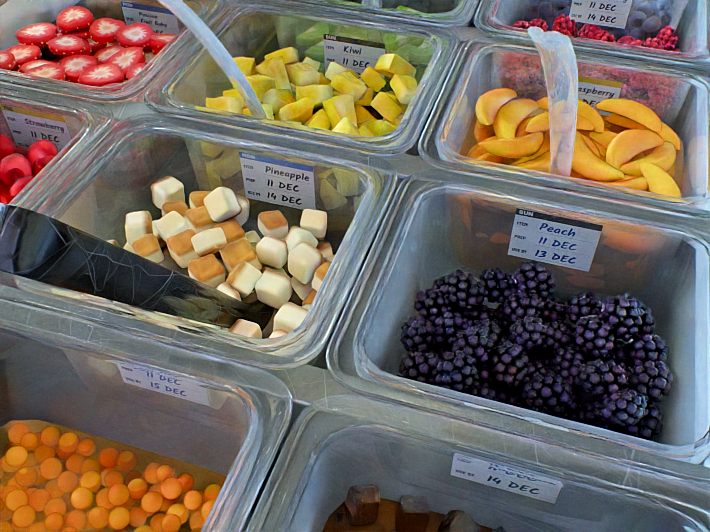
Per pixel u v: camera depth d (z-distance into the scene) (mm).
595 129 525
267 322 442
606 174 479
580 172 489
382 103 533
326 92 540
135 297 325
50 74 555
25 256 263
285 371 342
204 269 428
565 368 404
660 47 630
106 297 310
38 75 554
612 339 404
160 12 648
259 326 404
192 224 458
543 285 429
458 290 434
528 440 317
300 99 549
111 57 584
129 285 319
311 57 650
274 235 463
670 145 510
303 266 431
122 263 312
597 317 409
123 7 656
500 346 400
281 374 340
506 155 497
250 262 438
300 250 436
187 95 621
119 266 311
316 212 465
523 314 423
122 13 672
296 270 436
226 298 397
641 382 379
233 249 439
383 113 534
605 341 401
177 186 480
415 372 399
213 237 434
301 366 344
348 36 675
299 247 437
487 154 505
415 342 411
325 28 684
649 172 479
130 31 600
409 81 552
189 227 455
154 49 587
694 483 304
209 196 453
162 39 586
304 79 555
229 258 435
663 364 385
